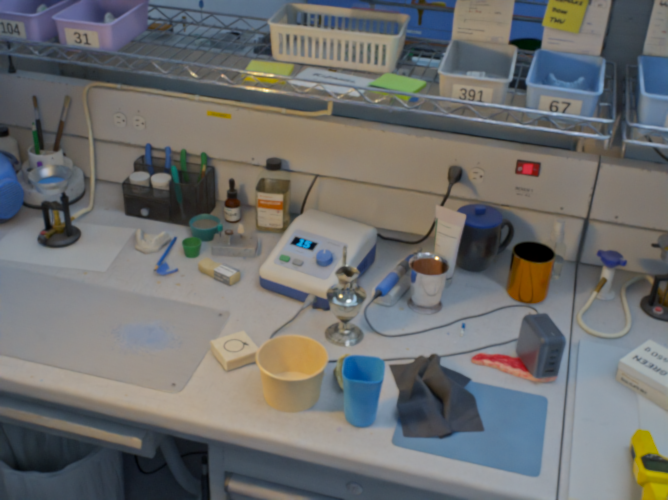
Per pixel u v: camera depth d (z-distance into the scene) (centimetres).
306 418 138.5
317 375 136.8
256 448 136.7
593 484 128.1
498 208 178.7
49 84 191.9
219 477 149.0
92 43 157.6
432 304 162.9
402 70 161.5
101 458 207.1
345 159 181.2
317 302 162.3
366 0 200.3
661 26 146.0
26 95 195.0
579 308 166.9
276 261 165.8
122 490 218.4
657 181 165.5
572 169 168.9
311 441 134.2
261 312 162.0
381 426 137.6
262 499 145.2
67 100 188.5
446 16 437.4
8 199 181.2
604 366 151.4
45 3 175.5
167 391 142.3
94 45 157.7
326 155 182.0
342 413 139.8
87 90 188.6
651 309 165.3
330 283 160.9
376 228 189.6
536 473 130.1
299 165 184.9
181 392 142.6
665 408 142.3
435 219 166.4
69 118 195.0
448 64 150.3
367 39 153.1
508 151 170.6
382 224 188.0
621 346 157.3
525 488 127.7
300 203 191.0
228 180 193.1
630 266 177.1
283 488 145.5
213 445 145.4
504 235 181.4
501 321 162.4
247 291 167.6
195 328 156.7
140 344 152.3
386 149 177.5
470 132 218.4
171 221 187.8
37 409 150.4
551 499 126.2
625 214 170.5
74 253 176.6
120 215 190.2
